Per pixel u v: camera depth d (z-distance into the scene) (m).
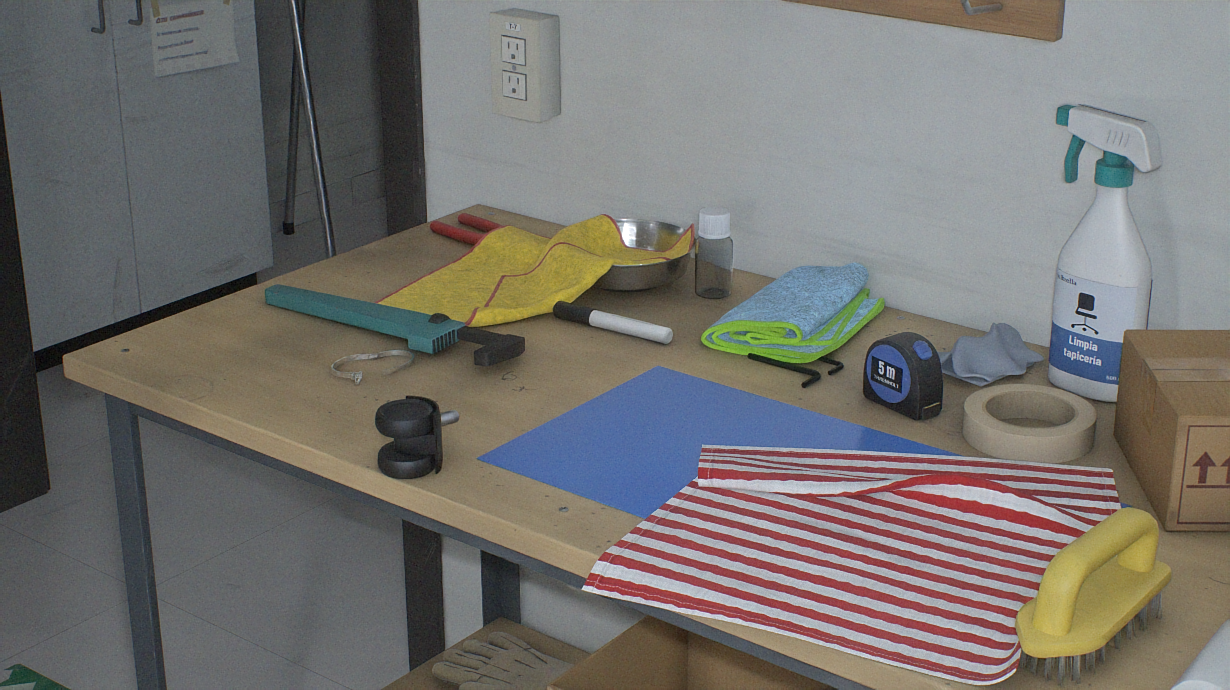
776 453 1.623
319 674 2.796
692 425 1.680
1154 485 1.523
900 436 1.660
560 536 1.490
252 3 4.006
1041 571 1.431
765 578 1.424
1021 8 1.767
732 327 1.829
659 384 1.765
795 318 1.812
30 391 3.268
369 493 1.609
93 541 3.182
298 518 3.257
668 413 1.704
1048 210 1.830
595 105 2.144
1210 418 1.456
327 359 1.826
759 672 2.172
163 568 3.095
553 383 1.770
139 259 3.924
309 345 1.859
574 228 2.049
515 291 1.984
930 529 1.494
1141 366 1.563
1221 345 1.587
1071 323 1.721
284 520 3.250
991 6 1.764
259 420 1.695
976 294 1.908
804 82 1.960
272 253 4.216
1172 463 1.472
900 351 1.682
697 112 2.058
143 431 3.588
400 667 2.814
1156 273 1.780
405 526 2.550
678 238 2.055
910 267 1.947
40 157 3.674
